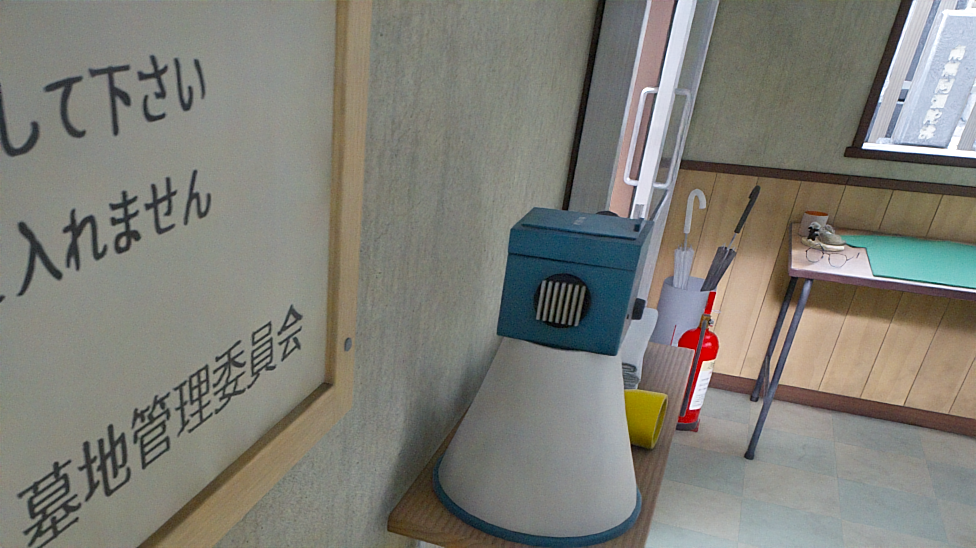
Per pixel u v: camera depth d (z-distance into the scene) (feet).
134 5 0.923
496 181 2.832
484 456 2.444
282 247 1.382
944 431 10.954
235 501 1.404
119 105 0.942
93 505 1.087
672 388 3.306
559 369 2.275
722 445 10.573
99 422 1.054
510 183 3.018
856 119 9.859
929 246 9.694
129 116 0.961
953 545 8.791
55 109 0.857
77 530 1.069
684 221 11.170
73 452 1.022
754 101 10.217
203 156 1.114
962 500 9.537
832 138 10.046
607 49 3.678
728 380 11.860
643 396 2.812
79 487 1.050
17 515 0.959
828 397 11.386
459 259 2.658
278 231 1.356
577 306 2.184
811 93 9.932
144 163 1.007
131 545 1.193
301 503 1.955
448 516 2.526
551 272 2.192
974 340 10.358
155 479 1.207
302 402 1.609
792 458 10.312
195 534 1.305
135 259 1.037
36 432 0.953
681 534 8.910
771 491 9.658
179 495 1.280
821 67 9.777
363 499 2.379
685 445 10.563
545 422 2.323
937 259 9.264
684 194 11.020
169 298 1.125
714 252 11.185
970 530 9.029
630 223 2.208
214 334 1.255
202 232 1.157
